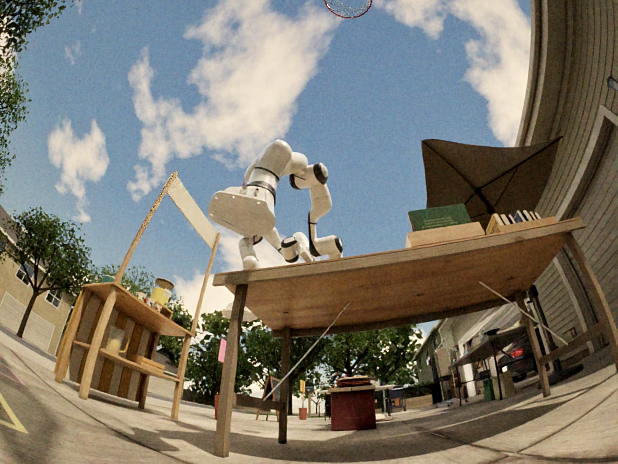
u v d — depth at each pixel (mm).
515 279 1097
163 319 1639
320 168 1187
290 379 13622
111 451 297
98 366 1267
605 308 464
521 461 215
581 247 2267
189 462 433
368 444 939
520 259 940
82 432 317
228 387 734
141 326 1835
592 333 524
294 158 1082
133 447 398
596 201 1832
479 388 6369
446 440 678
